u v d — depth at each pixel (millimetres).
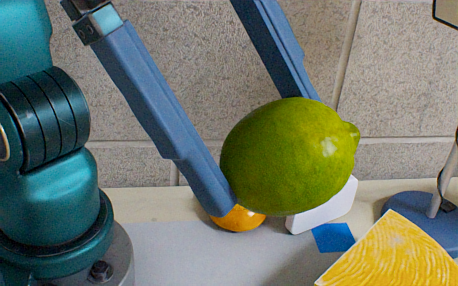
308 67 616
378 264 490
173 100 218
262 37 257
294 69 260
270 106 237
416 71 644
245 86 617
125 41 204
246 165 227
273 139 223
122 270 478
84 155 422
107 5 199
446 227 616
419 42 621
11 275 407
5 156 371
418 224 616
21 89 365
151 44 567
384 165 727
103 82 584
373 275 478
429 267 494
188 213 623
